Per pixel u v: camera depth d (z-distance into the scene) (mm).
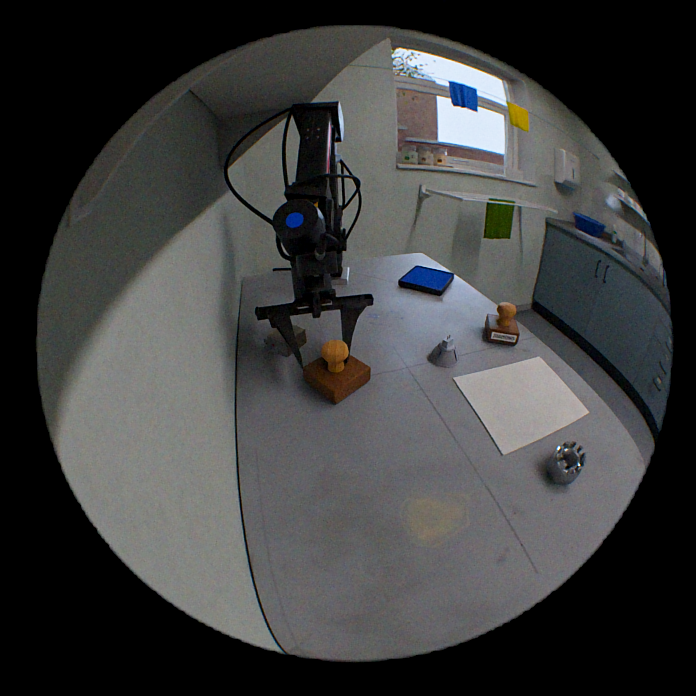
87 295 90
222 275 485
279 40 116
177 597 71
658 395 999
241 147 504
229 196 666
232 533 218
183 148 240
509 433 339
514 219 1870
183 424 195
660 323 975
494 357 472
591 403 361
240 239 871
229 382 404
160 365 176
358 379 407
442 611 169
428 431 357
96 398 89
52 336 58
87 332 89
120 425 106
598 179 1545
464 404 390
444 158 1532
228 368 417
